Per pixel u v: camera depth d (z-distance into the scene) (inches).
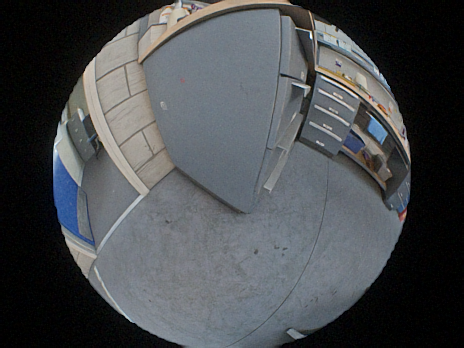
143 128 21.44
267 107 7.88
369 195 26.02
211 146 15.68
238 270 18.44
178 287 14.42
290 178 33.99
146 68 11.27
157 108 18.14
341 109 24.18
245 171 14.76
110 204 25.38
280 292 13.70
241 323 8.24
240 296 14.07
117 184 31.41
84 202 19.35
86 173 34.97
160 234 22.61
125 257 15.69
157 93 14.79
